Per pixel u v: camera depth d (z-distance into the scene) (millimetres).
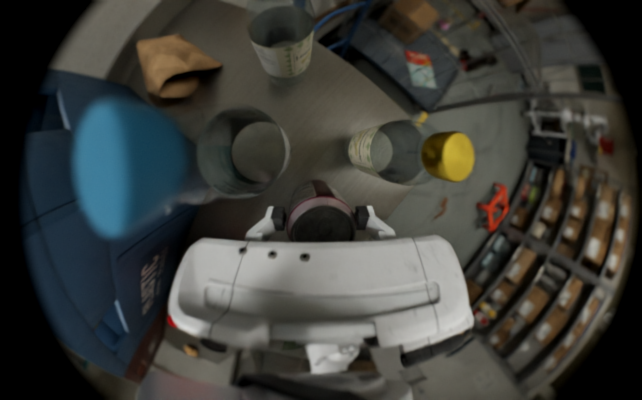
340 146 240
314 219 143
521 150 1412
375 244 112
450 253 103
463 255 1631
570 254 523
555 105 787
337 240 151
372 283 90
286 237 265
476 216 1493
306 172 243
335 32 858
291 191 247
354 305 82
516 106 1223
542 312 582
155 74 105
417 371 1261
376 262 101
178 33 133
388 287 88
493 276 1488
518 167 1470
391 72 830
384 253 106
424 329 65
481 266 1602
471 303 1366
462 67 831
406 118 241
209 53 166
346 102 223
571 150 736
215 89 188
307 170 242
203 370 640
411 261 101
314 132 229
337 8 539
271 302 81
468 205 1423
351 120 231
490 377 537
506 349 671
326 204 143
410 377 1126
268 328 67
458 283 84
